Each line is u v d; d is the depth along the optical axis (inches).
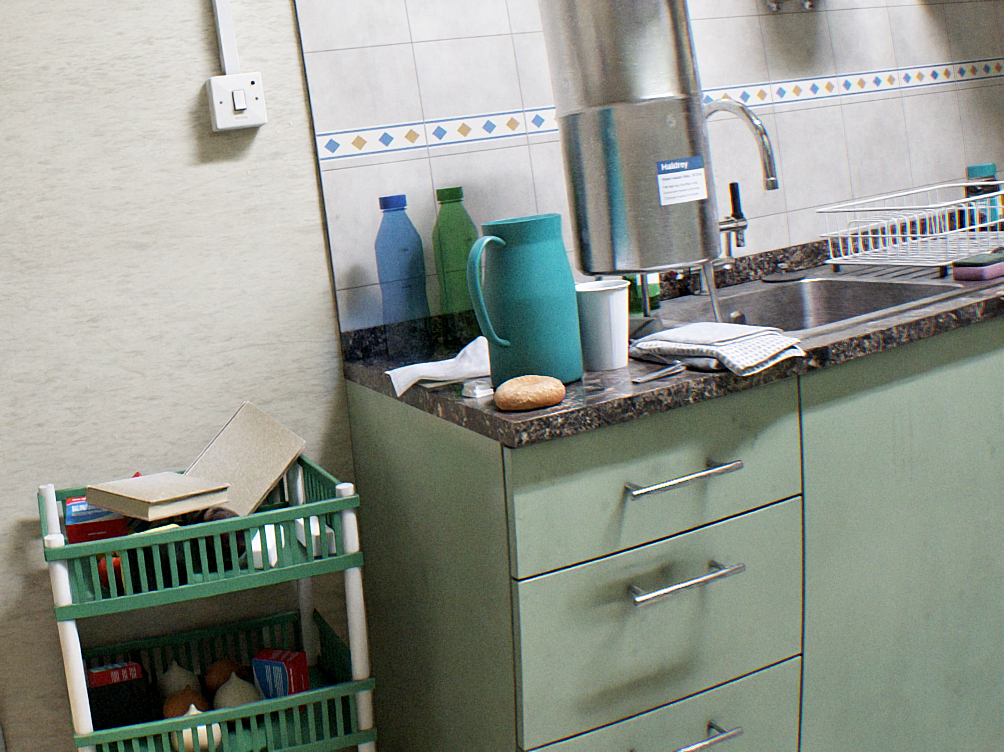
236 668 58.84
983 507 45.24
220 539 52.95
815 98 69.19
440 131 65.50
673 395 42.19
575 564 42.48
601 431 42.48
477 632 46.44
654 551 42.67
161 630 63.02
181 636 61.64
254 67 64.69
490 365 48.83
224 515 54.01
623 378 45.41
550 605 42.02
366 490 62.35
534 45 66.48
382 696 62.30
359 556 51.25
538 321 46.16
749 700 43.17
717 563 42.43
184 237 63.89
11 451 62.37
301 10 64.73
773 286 62.81
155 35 64.07
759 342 43.10
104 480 62.92
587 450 42.38
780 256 68.22
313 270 64.71
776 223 68.43
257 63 64.72
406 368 55.59
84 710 49.60
